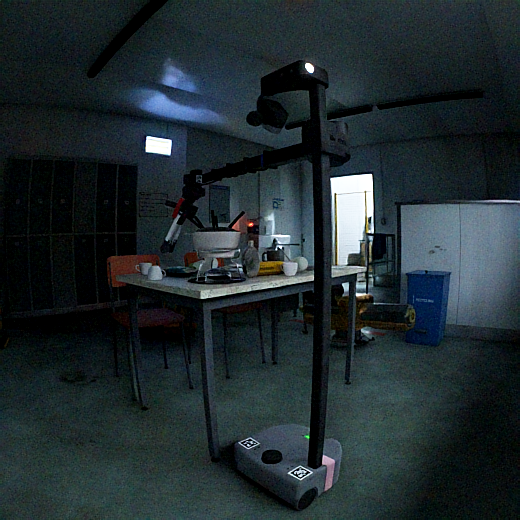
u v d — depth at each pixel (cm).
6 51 187.6
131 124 443.5
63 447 112.3
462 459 102.8
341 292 293.5
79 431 129.3
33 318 342.9
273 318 239.9
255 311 432.3
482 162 473.8
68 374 196.8
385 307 248.3
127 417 152.1
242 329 343.4
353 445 130.5
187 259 238.7
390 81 340.3
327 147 87.8
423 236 297.0
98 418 145.9
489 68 252.9
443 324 266.9
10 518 55.9
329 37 258.3
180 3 198.0
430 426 135.9
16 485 74.9
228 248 129.1
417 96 369.0
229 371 227.9
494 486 78.4
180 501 92.9
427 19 200.8
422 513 77.8
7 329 281.3
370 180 1015.0
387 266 585.4
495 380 170.5
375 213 630.4
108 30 216.1
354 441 133.8
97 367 217.6
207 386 117.8
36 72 249.3
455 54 246.8
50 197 327.1
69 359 225.8
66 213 344.5
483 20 174.9
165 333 308.5
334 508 89.6
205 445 133.6
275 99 420.8
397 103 389.7
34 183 309.5
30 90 284.2
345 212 896.3
